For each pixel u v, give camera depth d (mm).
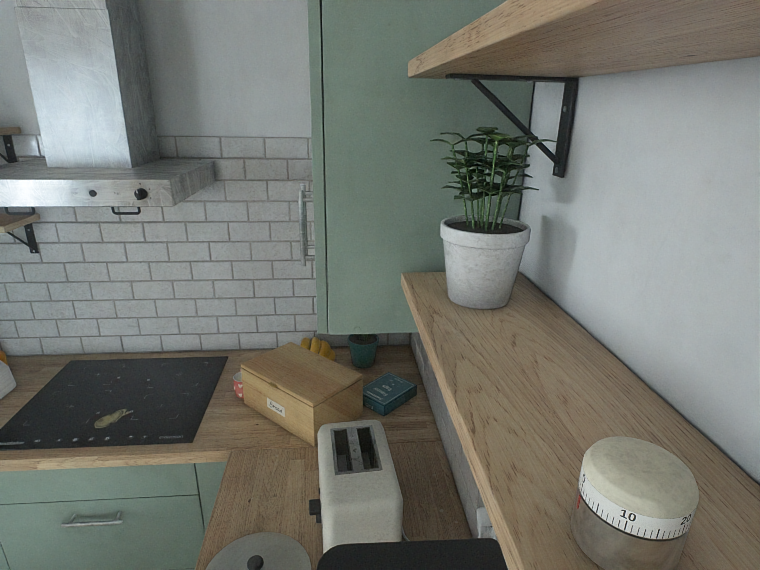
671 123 438
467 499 1143
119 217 1708
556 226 673
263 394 1495
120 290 1799
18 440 1381
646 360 480
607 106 541
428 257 814
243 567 996
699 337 409
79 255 1738
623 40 288
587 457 289
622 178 516
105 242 1734
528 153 766
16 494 1370
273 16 1542
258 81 1604
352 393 1472
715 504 329
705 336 402
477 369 496
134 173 1322
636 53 347
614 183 531
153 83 1574
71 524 1375
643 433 401
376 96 716
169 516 1451
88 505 1408
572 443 388
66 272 1757
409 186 768
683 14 209
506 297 648
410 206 780
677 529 257
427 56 537
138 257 1763
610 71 499
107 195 1225
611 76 532
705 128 398
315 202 763
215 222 1749
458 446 1222
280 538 1074
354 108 719
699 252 407
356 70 701
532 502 328
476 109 737
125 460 1346
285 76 1607
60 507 1400
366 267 809
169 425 1465
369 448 1198
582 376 487
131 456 1344
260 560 980
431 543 696
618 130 521
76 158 1397
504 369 497
